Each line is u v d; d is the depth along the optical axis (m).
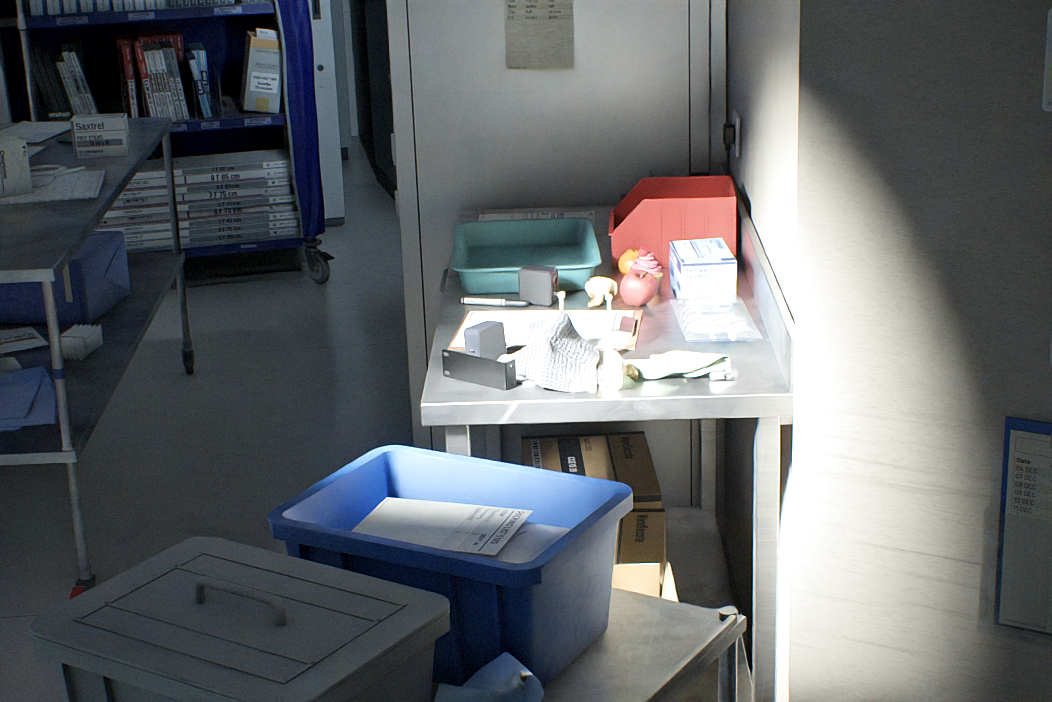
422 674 2.079
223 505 5.002
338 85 9.105
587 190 4.109
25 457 4.233
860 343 2.620
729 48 3.970
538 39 3.993
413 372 4.262
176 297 6.975
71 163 5.159
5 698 4.003
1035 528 2.553
